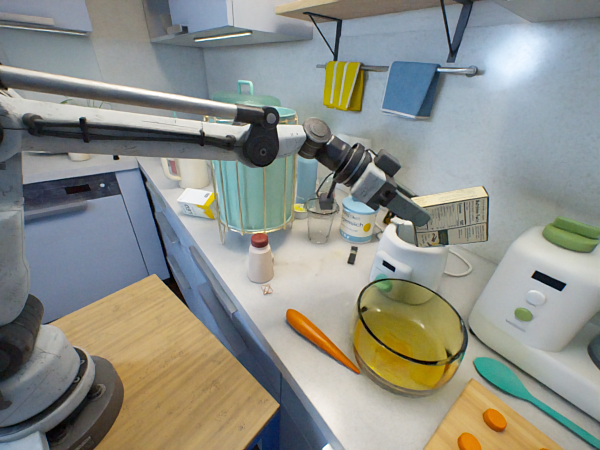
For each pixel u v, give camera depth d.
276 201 0.627
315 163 0.852
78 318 0.562
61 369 0.337
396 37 0.742
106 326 0.549
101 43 1.467
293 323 0.476
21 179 0.257
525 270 0.393
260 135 0.308
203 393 0.446
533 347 0.413
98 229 1.323
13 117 0.210
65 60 1.409
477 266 0.686
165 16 1.435
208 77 1.836
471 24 0.606
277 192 0.616
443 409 0.383
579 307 0.359
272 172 0.582
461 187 0.718
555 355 0.401
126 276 1.518
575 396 0.383
